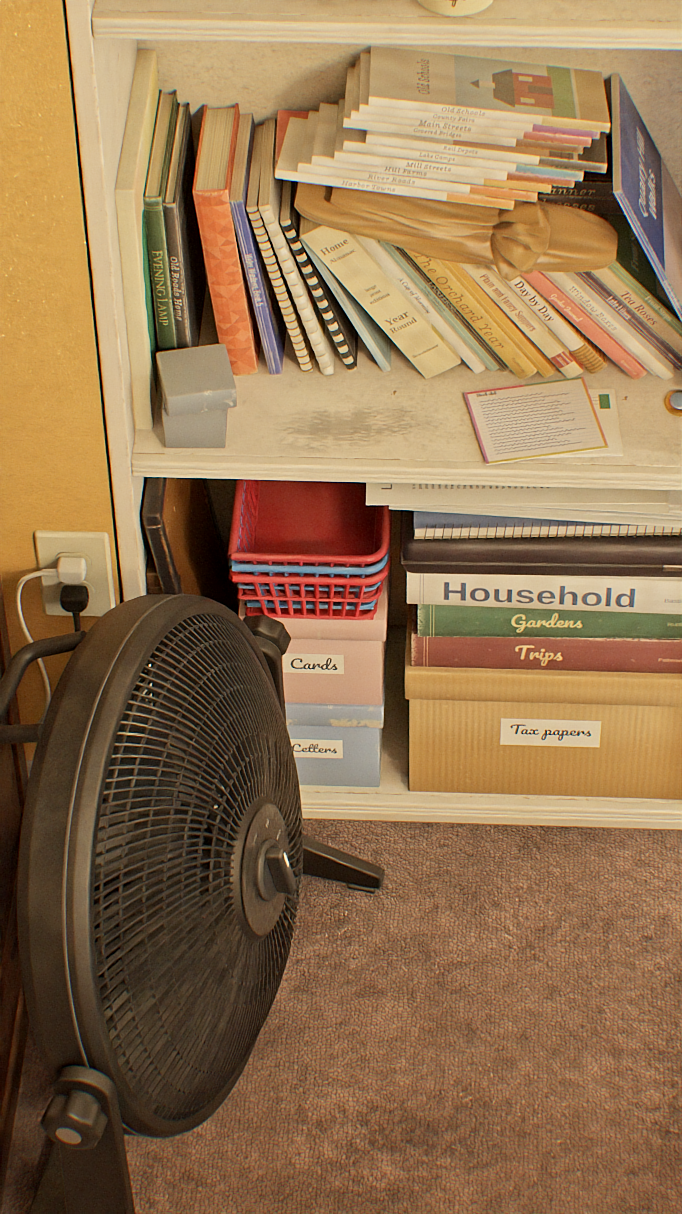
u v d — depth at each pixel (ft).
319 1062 9.541
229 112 9.082
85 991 8.109
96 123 8.142
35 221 8.400
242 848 8.555
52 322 8.669
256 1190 9.214
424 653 9.684
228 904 8.535
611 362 9.342
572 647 9.635
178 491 9.670
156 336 9.174
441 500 9.214
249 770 8.641
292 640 9.692
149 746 8.271
